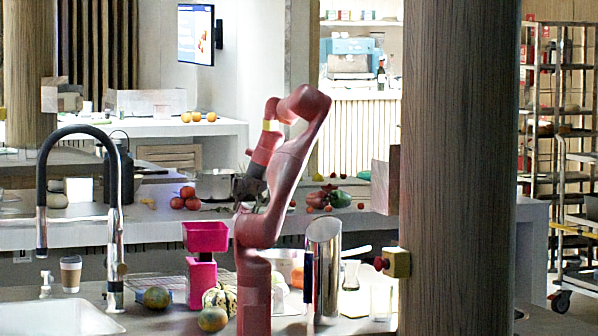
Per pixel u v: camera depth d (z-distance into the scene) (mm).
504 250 3877
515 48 3844
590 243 8965
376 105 13647
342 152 13568
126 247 6019
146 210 6070
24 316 4338
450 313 3850
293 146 3981
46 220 4106
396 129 13748
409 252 3895
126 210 6065
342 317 4176
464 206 3817
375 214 6108
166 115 10428
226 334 3954
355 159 13624
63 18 12408
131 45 12719
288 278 4607
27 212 5985
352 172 13626
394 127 13766
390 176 4076
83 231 5655
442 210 3829
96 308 4261
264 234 3845
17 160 8017
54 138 4094
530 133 8972
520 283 6508
